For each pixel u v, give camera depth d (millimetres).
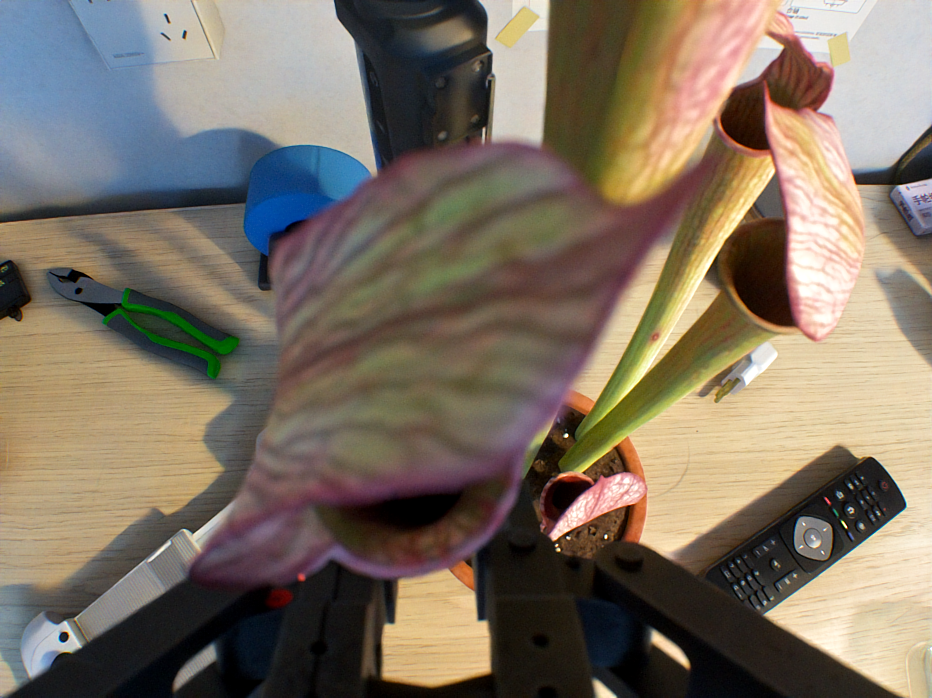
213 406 490
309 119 525
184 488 462
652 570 101
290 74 478
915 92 521
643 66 77
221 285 535
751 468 476
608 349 516
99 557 439
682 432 487
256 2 414
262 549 64
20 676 402
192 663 392
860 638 423
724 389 482
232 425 484
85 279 528
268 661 100
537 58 480
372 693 78
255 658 99
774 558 430
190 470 468
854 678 75
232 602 93
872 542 452
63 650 380
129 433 479
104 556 439
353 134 547
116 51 402
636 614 95
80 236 555
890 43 469
